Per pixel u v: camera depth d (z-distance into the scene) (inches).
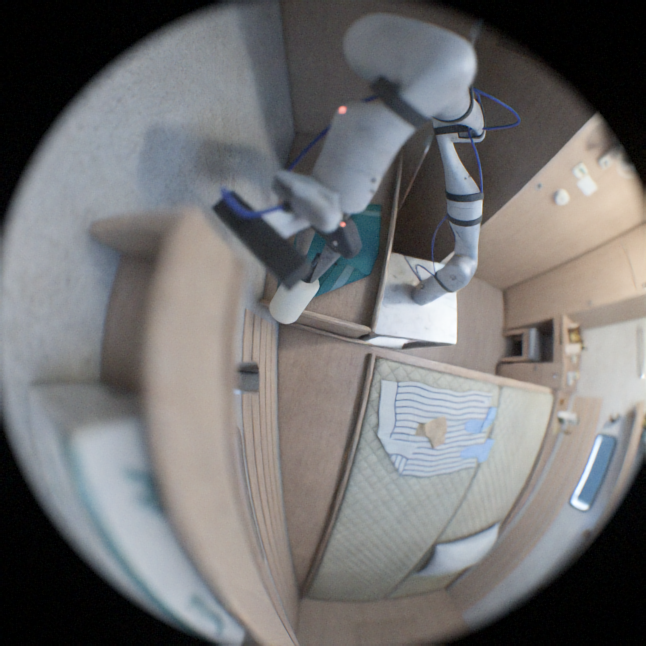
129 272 3.84
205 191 8.56
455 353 56.68
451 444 25.25
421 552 19.84
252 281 18.34
